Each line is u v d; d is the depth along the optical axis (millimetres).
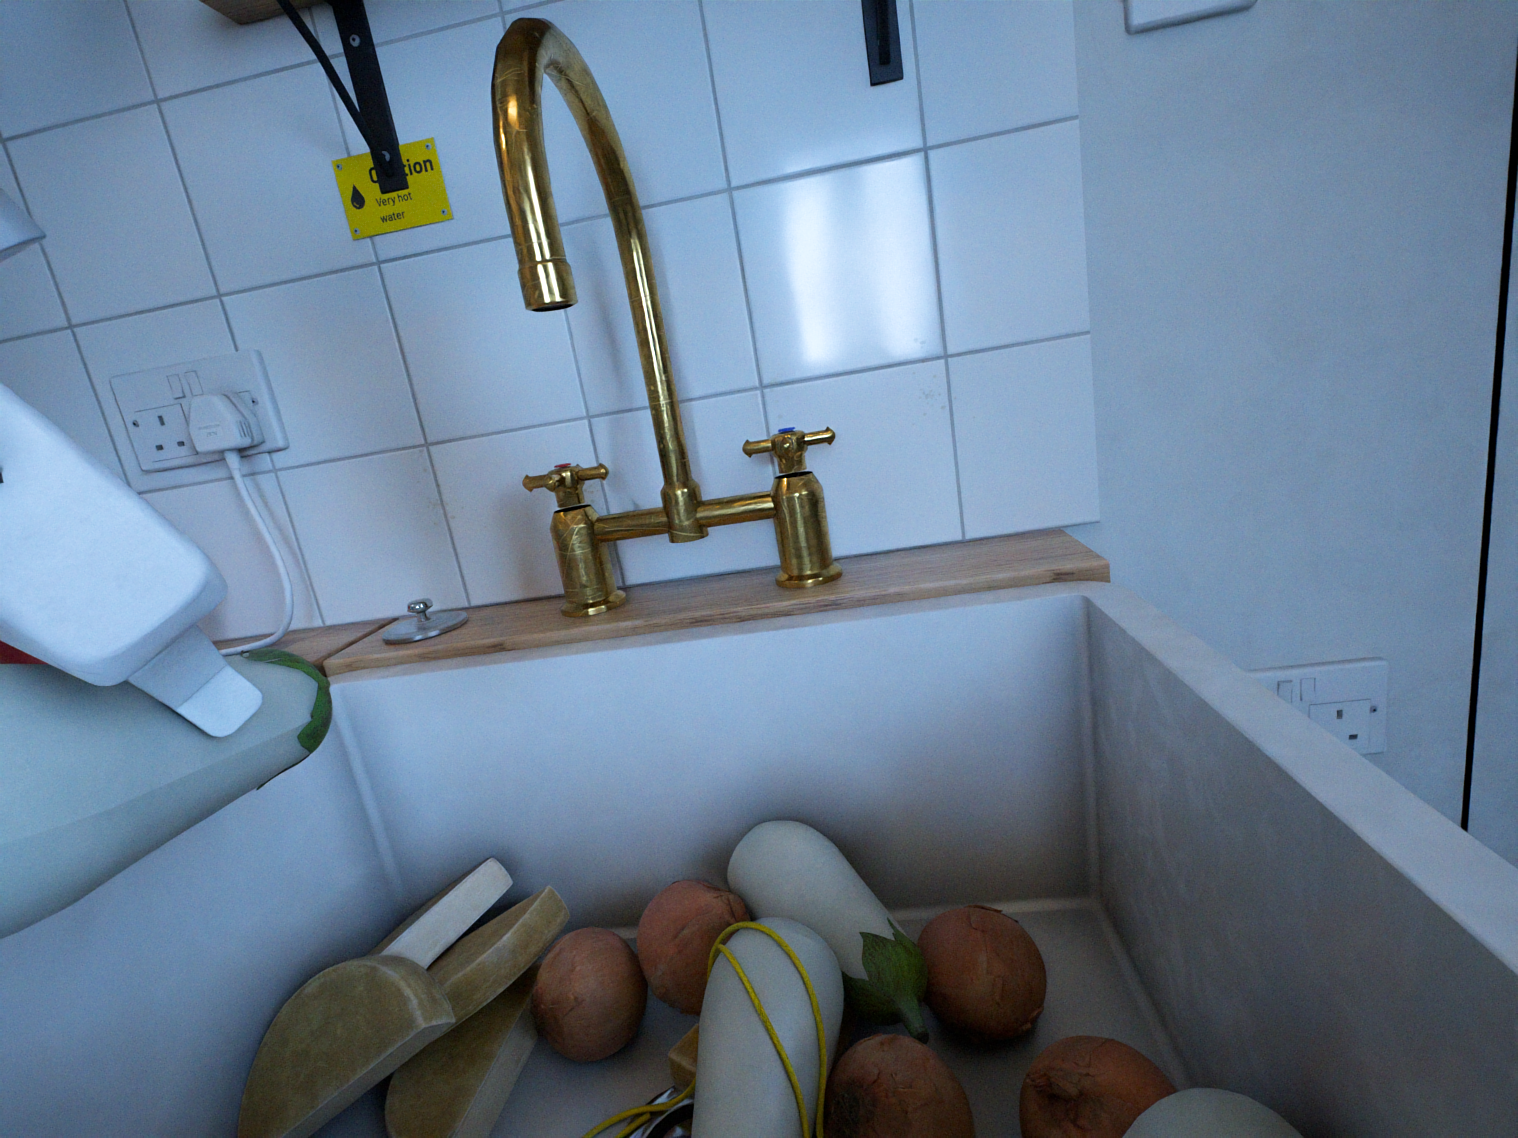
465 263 586
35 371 647
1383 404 552
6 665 204
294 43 558
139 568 164
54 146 596
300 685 280
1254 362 554
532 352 598
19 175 604
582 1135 408
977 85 519
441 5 541
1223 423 567
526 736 530
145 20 564
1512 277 523
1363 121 508
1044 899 517
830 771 512
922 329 563
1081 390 563
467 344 602
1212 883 325
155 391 630
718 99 538
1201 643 363
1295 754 262
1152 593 605
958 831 513
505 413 613
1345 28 496
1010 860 514
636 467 613
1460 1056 189
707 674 504
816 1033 357
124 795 203
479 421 617
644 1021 477
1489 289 526
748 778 520
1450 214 517
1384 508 570
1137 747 399
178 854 406
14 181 606
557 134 555
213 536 670
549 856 553
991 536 599
